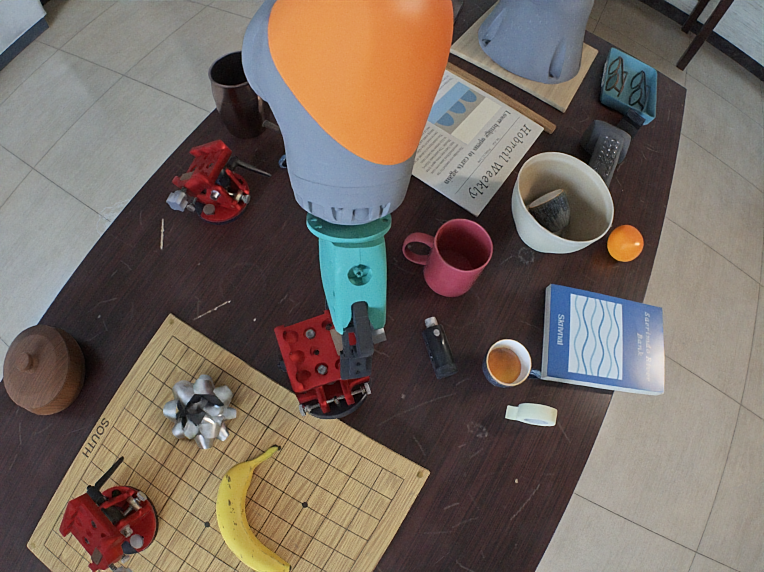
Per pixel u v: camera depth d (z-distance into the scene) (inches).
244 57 12.64
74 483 20.67
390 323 26.02
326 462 22.41
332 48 9.80
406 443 23.72
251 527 20.92
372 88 10.49
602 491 50.57
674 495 50.57
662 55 83.17
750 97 82.91
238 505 20.29
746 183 71.62
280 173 29.10
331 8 9.27
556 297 26.35
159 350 23.77
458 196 29.06
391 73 10.36
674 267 62.84
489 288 27.21
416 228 28.30
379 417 24.12
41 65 70.49
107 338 24.43
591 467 51.62
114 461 21.38
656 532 48.74
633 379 24.81
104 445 21.63
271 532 20.93
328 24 9.48
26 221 58.12
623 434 53.30
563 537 48.39
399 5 9.36
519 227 26.43
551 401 25.00
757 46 80.68
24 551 19.37
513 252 28.21
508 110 32.27
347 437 22.95
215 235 27.22
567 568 46.99
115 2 77.98
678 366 57.12
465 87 32.79
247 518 21.08
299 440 22.72
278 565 19.62
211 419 21.89
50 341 21.37
